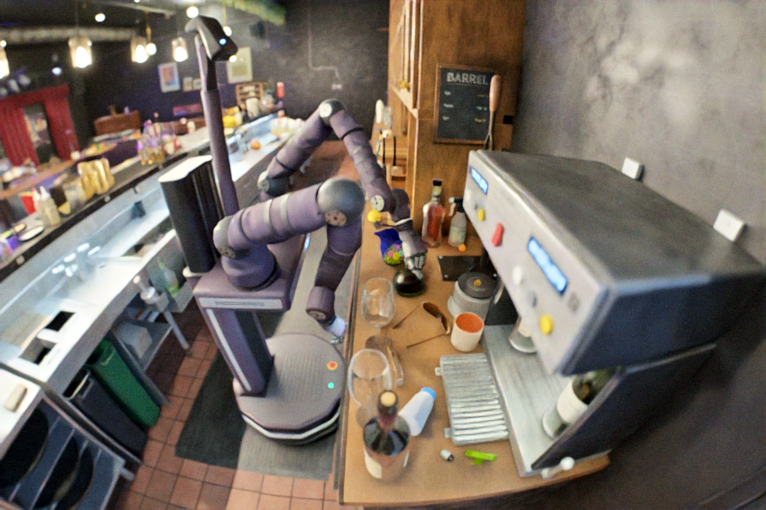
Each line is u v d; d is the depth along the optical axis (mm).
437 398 654
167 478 999
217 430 1278
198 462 1110
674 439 327
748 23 188
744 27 197
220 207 977
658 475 334
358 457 527
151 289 1240
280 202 610
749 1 174
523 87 945
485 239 478
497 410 597
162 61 5559
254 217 632
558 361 253
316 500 1047
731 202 277
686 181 360
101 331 936
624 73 470
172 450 1130
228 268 758
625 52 452
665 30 339
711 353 296
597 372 530
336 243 637
